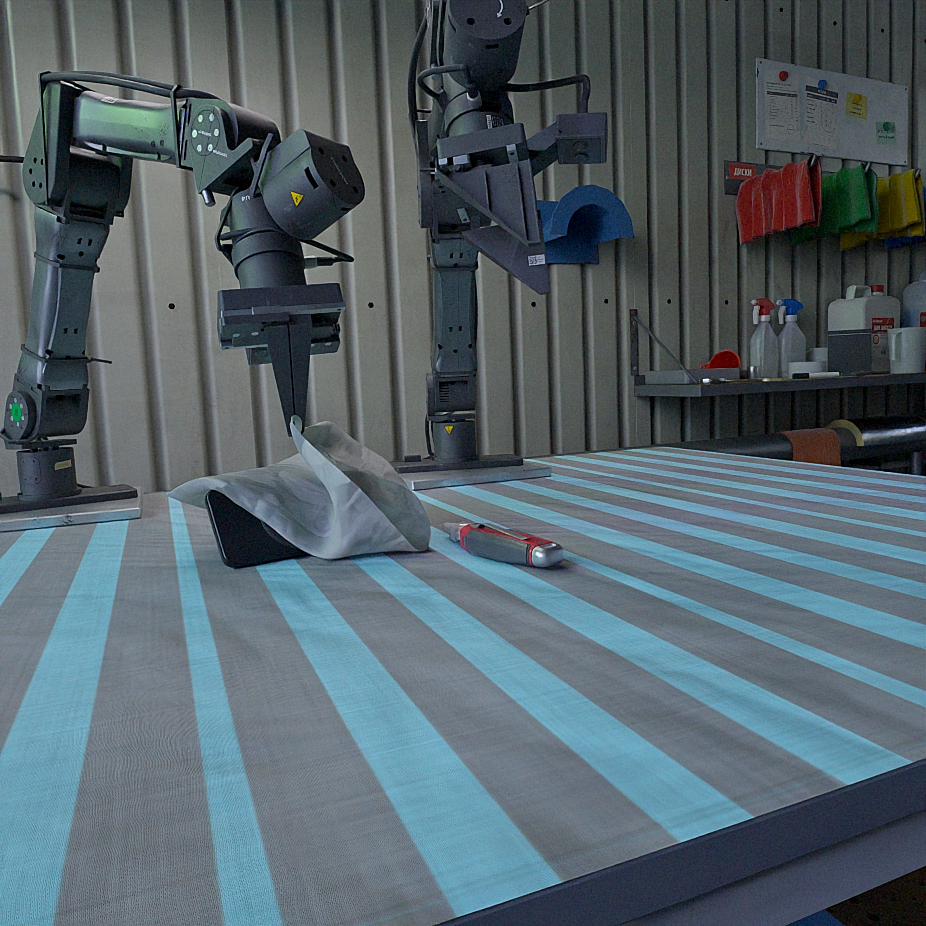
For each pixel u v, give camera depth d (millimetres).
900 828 280
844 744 279
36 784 275
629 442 2187
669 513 739
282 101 1714
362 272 1821
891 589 464
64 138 736
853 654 365
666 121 2145
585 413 2128
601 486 928
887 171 2531
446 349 995
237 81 1678
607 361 2131
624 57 2070
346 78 1765
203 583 551
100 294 1592
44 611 496
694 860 229
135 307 1622
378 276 1838
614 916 219
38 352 820
